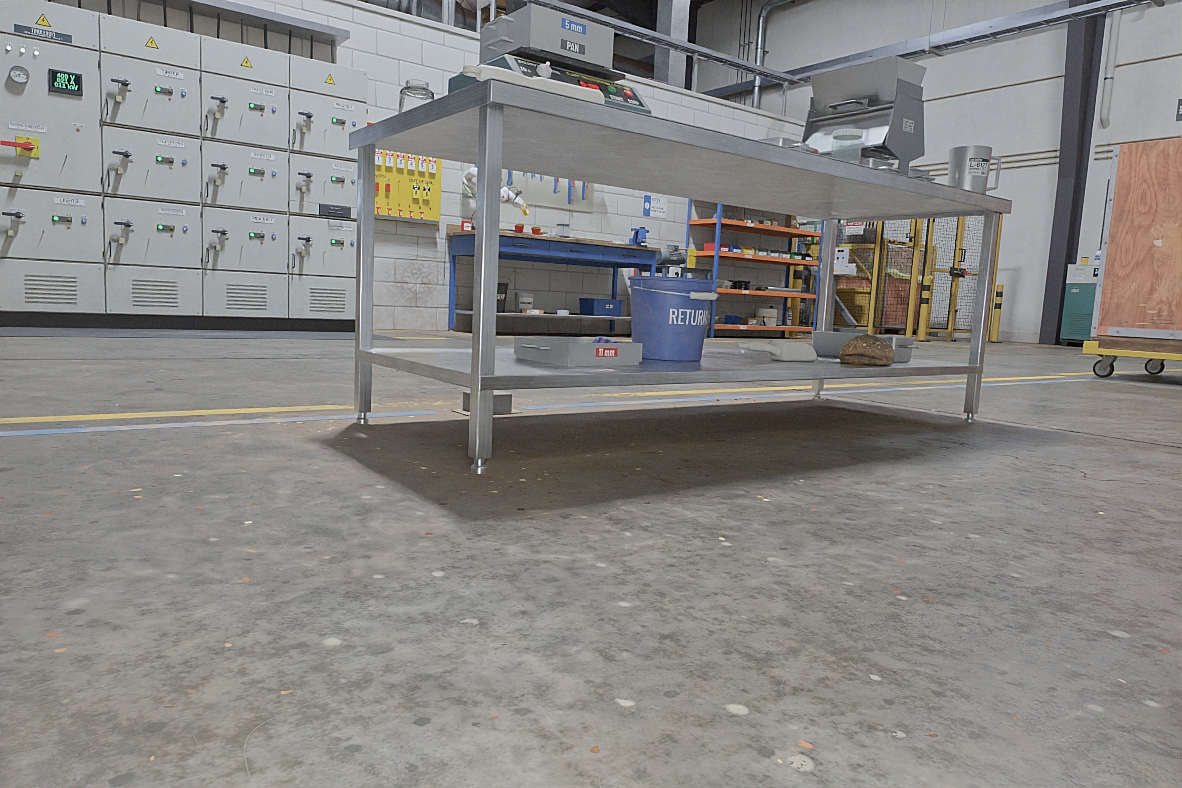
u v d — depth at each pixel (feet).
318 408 7.652
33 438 5.643
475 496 4.639
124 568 3.221
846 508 4.789
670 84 30.881
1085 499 5.357
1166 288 16.445
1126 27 39.414
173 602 2.907
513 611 2.979
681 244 29.345
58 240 16.833
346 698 2.289
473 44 23.450
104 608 2.824
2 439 5.559
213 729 2.097
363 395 6.884
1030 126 43.207
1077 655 2.834
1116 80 39.836
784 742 2.171
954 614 3.167
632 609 3.055
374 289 22.573
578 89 5.385
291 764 1.961
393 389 9.413
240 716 2.166
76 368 9.941
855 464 6.188
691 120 28.887
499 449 6.083
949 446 7.271
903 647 2.829
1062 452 7.248
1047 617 3.185
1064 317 39.581
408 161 22.551
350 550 3.578
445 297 23.920
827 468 5.977
